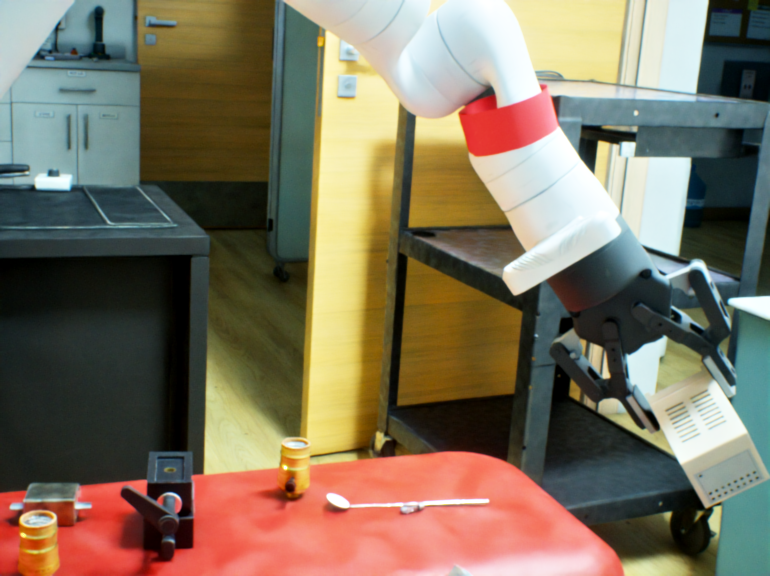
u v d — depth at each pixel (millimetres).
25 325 2166
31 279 2147
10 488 2243
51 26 578
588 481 2409
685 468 779
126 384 2274
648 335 820
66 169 5165
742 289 2297
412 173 2845
